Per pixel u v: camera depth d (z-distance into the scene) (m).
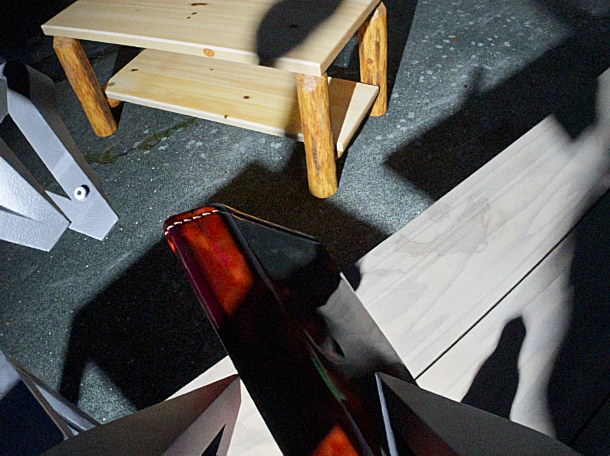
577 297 0.512
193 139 1.916
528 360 0.473
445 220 0.598
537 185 0.621
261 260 0.149
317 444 0.117
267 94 1.791
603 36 2.189
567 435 0.421
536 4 2.424
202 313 1.402
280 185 1.707
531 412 0.439
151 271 1.516
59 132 0.168
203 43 1.375
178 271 1.507
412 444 0.102
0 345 1.382
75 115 2.120
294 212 1.621
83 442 0.080
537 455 0.073
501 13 2.378
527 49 2.142
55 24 1.597
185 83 1.895
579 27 2.252
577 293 0.515
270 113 1.714
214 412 0.111
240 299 0.136
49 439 0.512
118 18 1.557
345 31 1.347
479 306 0.518
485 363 0.476
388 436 0.123
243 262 0.143
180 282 1.479
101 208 0.162
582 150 0.656
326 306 0.166
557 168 0.638
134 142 1.945
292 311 0.142
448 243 0.575
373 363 0.163
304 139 1.492
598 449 0.408
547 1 2.442
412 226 0.597
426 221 0.600
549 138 0.677
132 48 2.463
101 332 1.387
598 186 0.611
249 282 0.139
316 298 0.164
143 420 0.094
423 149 1.763
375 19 1.588
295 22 1.404
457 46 2.194
